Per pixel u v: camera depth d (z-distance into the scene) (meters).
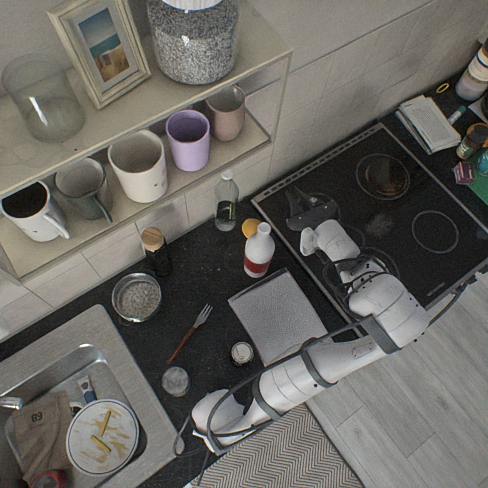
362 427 1.996
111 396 1.298
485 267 1.419
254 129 0.911
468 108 1.625
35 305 1.149
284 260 1.330
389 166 1.478
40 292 1.109
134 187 0.767
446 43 1.413
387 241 1.360
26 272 0.757
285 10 0.827
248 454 1.918
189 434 1.118
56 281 1.114
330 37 0.993
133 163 0.839
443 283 1.312
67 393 1.294
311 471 1.905
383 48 1.176
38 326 1.208
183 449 1.102
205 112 0.843
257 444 1.937
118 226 0.806
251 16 0.707
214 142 0.892
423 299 1.288
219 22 0.579
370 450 1.958
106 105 0.616
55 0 0.551
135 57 0.605
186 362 1.190
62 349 1.184
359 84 1.266
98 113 0.610
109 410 1.220
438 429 2.011
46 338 1.192
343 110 1.345
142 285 1.218
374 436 1.983
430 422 2.021
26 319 1.181
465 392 2.086
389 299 0.629
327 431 1.980
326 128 1.377
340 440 1.968
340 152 1.482
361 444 1.966
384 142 1.518
